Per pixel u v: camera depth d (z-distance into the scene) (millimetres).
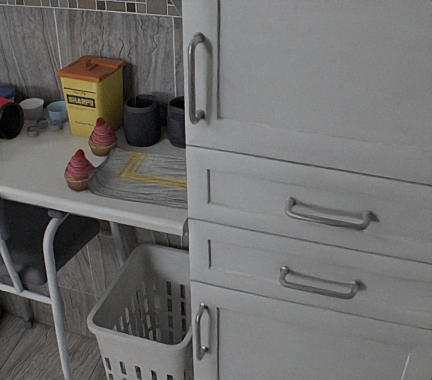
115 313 1479
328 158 912
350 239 980
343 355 1139
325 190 953
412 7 758
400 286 1008
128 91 1392
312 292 1012
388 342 1076
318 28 816
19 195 1174
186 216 1103
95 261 1745
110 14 1298
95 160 1274
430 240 940
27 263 1335
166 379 1368
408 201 908
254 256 1073
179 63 1312
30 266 1325
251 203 1012
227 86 909
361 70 828
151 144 1326
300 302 1089
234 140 948
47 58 1413
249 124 924
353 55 820
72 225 1514
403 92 826
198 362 1275
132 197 1149
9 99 1437
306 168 934
